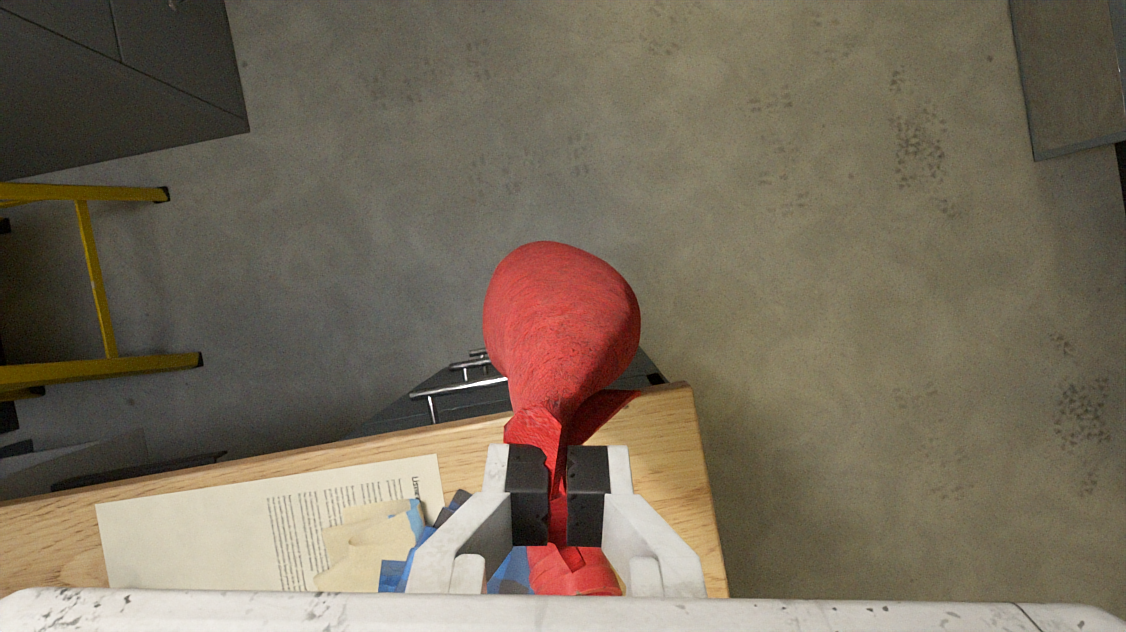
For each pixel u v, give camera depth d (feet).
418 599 0.343
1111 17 3.295
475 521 0.421
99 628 0.324
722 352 4.151
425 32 4.147
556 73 4.126
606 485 0.453
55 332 4.313
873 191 4.079
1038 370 4.081
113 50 3.000
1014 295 4.070
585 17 4.106
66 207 4.279
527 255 1.650
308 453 1.728
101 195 3.686
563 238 4.163
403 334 4.225
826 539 4.171
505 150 4.156
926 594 4.159
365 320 4.231
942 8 4.022
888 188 4.074
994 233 4.060
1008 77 4.022
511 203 4.167
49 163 4.082
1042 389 4.084
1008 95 4.026
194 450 4.307
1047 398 4.085
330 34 4.171
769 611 0.338
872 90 4.056
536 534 0.470
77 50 2.765
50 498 1.763
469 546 0.412
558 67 4.124
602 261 1.671
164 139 4.032
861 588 4.174
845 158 4.078
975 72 4.029
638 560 0.393
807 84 4.070
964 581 4.147
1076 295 4.055
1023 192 4.044
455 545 0.402
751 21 4.068
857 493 4.152
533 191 4.159
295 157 4.209
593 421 1.100
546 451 0.481
